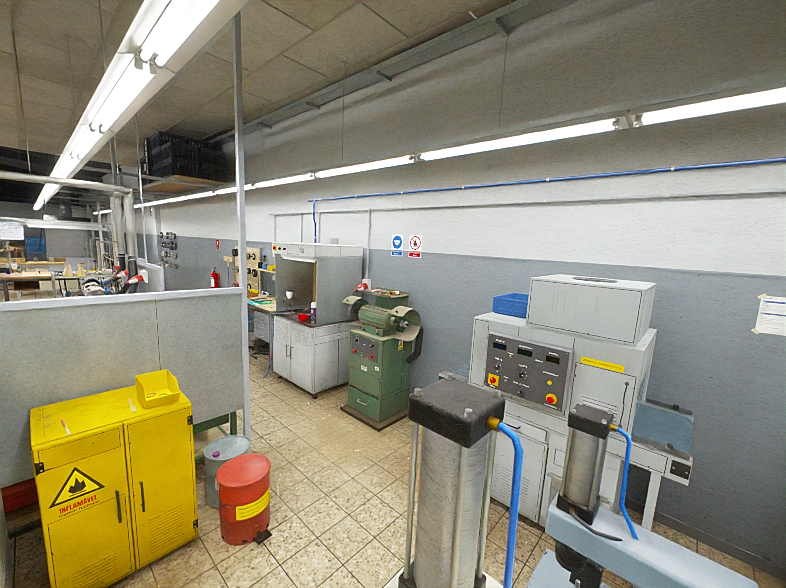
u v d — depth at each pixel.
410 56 3.142
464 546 0.354
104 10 2.820
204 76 3.906
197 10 1.120
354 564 1.899
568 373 1.854
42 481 1.427
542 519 2.096
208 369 2.350
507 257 2.873
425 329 3.546
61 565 1.513
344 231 4.304
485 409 0.334
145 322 2.038
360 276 4.058
